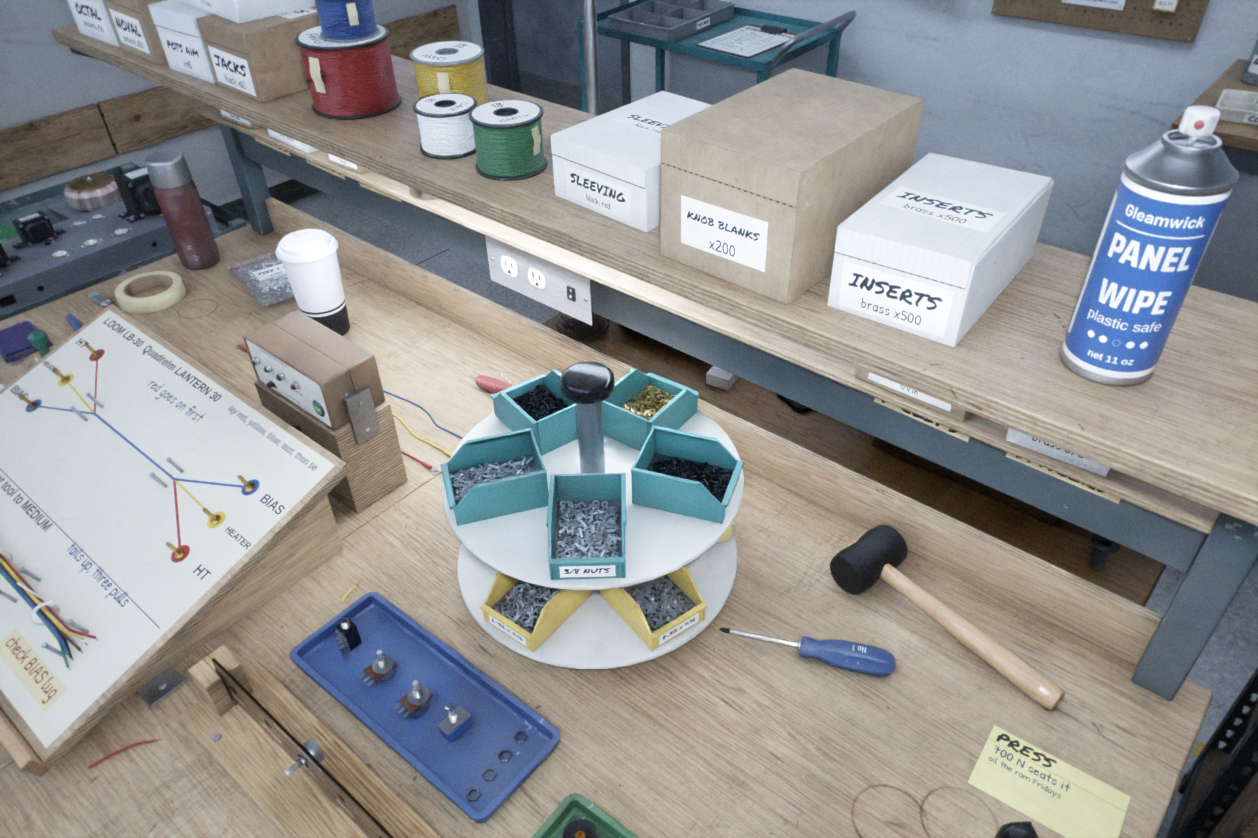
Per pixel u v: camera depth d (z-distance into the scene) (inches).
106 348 49.63
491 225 49.35
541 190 37.62
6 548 42.18
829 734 36.50
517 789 34.96
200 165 145.21
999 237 27.42
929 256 26.79
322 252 56.14
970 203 29.08
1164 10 99.90
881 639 40.08
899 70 123.60
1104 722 36.73
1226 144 84.01
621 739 36.51
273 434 42.80
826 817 33.84
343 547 45.20
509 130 37.23
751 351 43.59
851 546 41.90
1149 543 34.86
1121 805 34.02
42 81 124.67
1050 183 30.27
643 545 36.21
